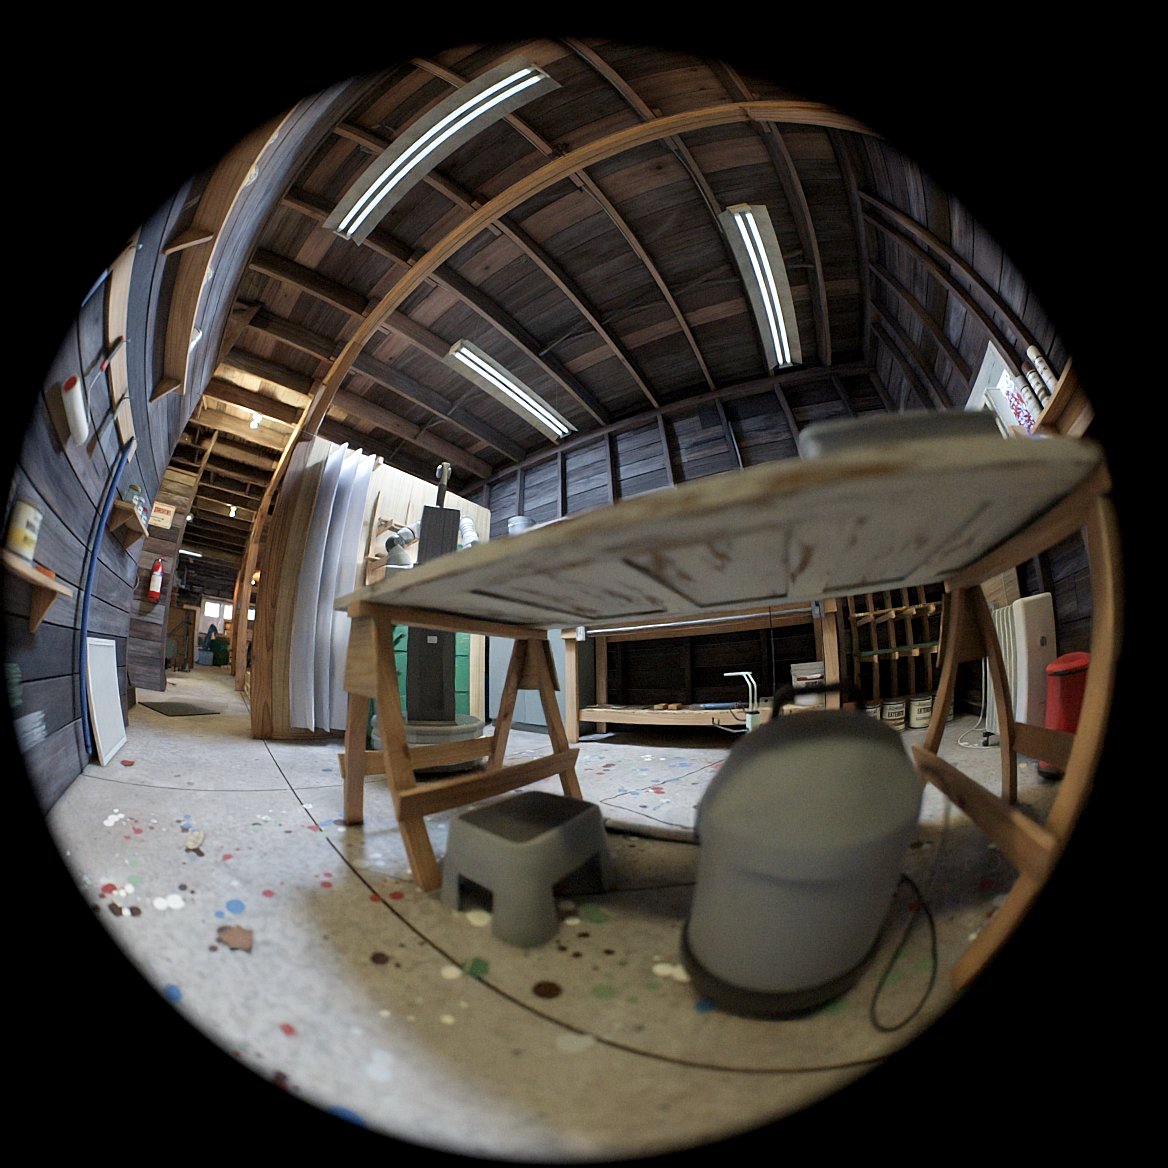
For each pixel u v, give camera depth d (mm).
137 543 885
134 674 1545
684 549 505
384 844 761
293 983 172
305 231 949
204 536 5036
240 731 1543
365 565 2375
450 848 576
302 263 1214
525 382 3059
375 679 732
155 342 345
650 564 582
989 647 433
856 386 1988
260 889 366
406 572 673
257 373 1945
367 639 783
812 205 771
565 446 3718
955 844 294
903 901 255
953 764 664
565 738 1224
